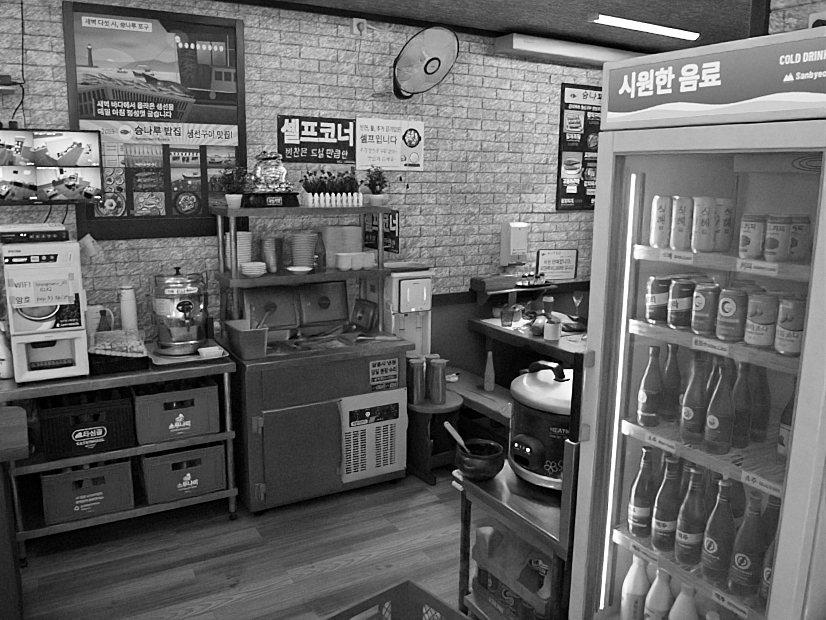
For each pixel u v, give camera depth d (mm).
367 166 4061
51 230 2877
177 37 3404
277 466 3311
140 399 3014
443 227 4409
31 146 3001
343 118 3934
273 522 3320
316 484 3437
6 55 3057
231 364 3179
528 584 2413
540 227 4817
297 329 3906
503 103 4482
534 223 4788
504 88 4468
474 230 4536
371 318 3819
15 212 3188
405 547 3111
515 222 4629
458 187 4416
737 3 3508
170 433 3109
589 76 4813
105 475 2989
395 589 2387
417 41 3884
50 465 2862
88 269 3391
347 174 4012
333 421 3426
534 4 3647
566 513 1986
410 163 4203
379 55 3987
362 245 3976
